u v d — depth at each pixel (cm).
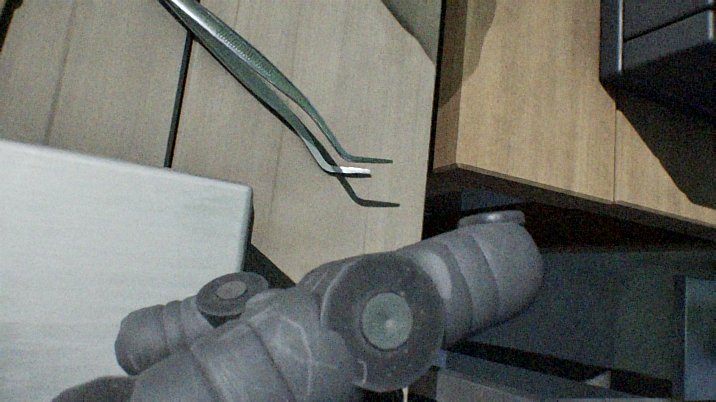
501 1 36.8
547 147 37.3
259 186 27.6
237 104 27.5
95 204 15.2
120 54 25.2
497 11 36.5
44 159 14.7
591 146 39.4
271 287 27.4
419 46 33.2
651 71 37.8
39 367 14.1
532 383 148.7
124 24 25.4
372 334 6.5
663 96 41.8
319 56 30.0
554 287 156.2
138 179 15.8
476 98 34.8
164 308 10.5
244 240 17.1
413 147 32.2
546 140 37.3
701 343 56.0
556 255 157.8
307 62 29.6
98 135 24.4
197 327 10.1
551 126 37.7
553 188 37.4
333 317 6.4
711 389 56.0
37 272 14.3
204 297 10.5
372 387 6.4
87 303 14.8
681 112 45.0
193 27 26.3
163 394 5.7
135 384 6.0
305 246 28.4
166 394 5.7
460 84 34.8
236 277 11.1
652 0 37.2
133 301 15.4
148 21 25.9
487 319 7.5
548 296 154.7
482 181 37.0
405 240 31.3
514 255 7.6
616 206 41.4
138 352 9.8
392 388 6.5
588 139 39.3
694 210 44.4
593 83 40.2
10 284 14.0
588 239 81.1
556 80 38.4
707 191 45.6
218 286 10.8
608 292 166.4
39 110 23.4
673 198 43.3
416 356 6.7
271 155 28.1
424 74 33.1
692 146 45.2
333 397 6.2
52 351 14.3
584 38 40.3
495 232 7.7
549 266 156.1
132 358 9.8
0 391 13.7
